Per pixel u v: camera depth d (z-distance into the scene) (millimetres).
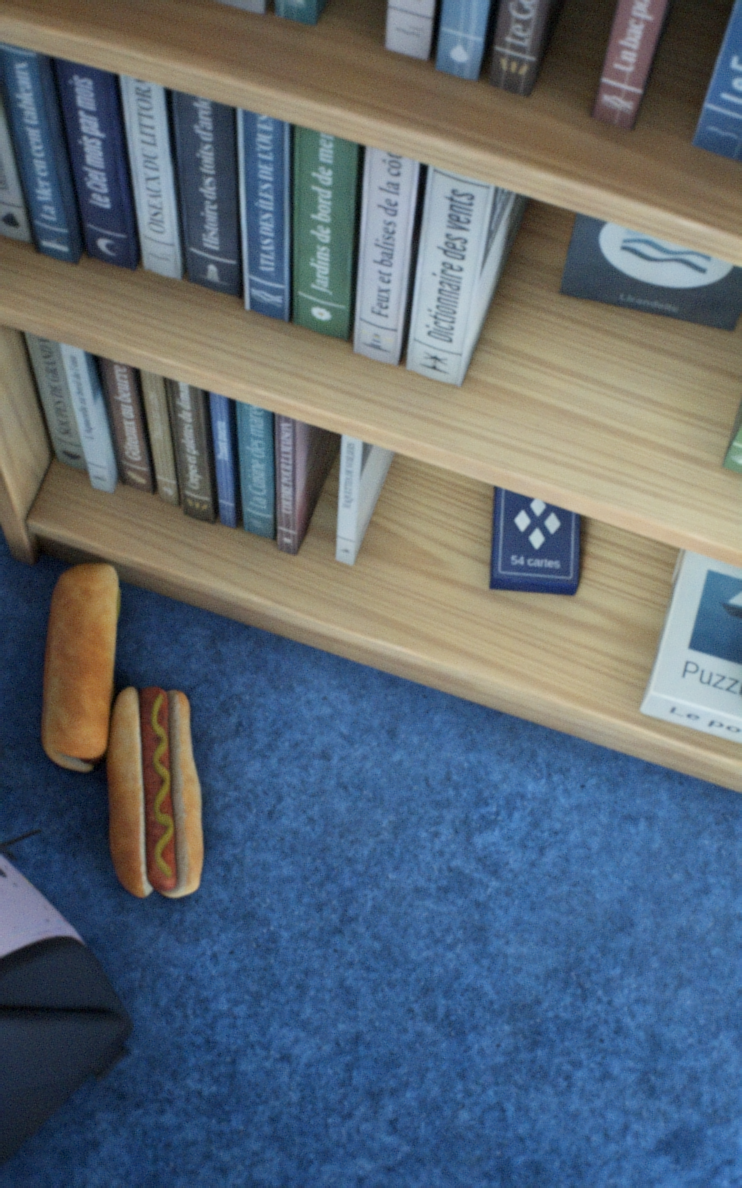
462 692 1391
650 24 713
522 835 1368
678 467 1034
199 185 965
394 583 1348
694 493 1029
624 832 1371
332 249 970
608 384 1051
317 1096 1295
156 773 1325
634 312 1068
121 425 1273
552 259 1079
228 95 791
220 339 1052
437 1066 1305
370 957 1332
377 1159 1280
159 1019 1310
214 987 1320
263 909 1341
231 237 1004
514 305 1067
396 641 1332
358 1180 1274
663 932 1346
